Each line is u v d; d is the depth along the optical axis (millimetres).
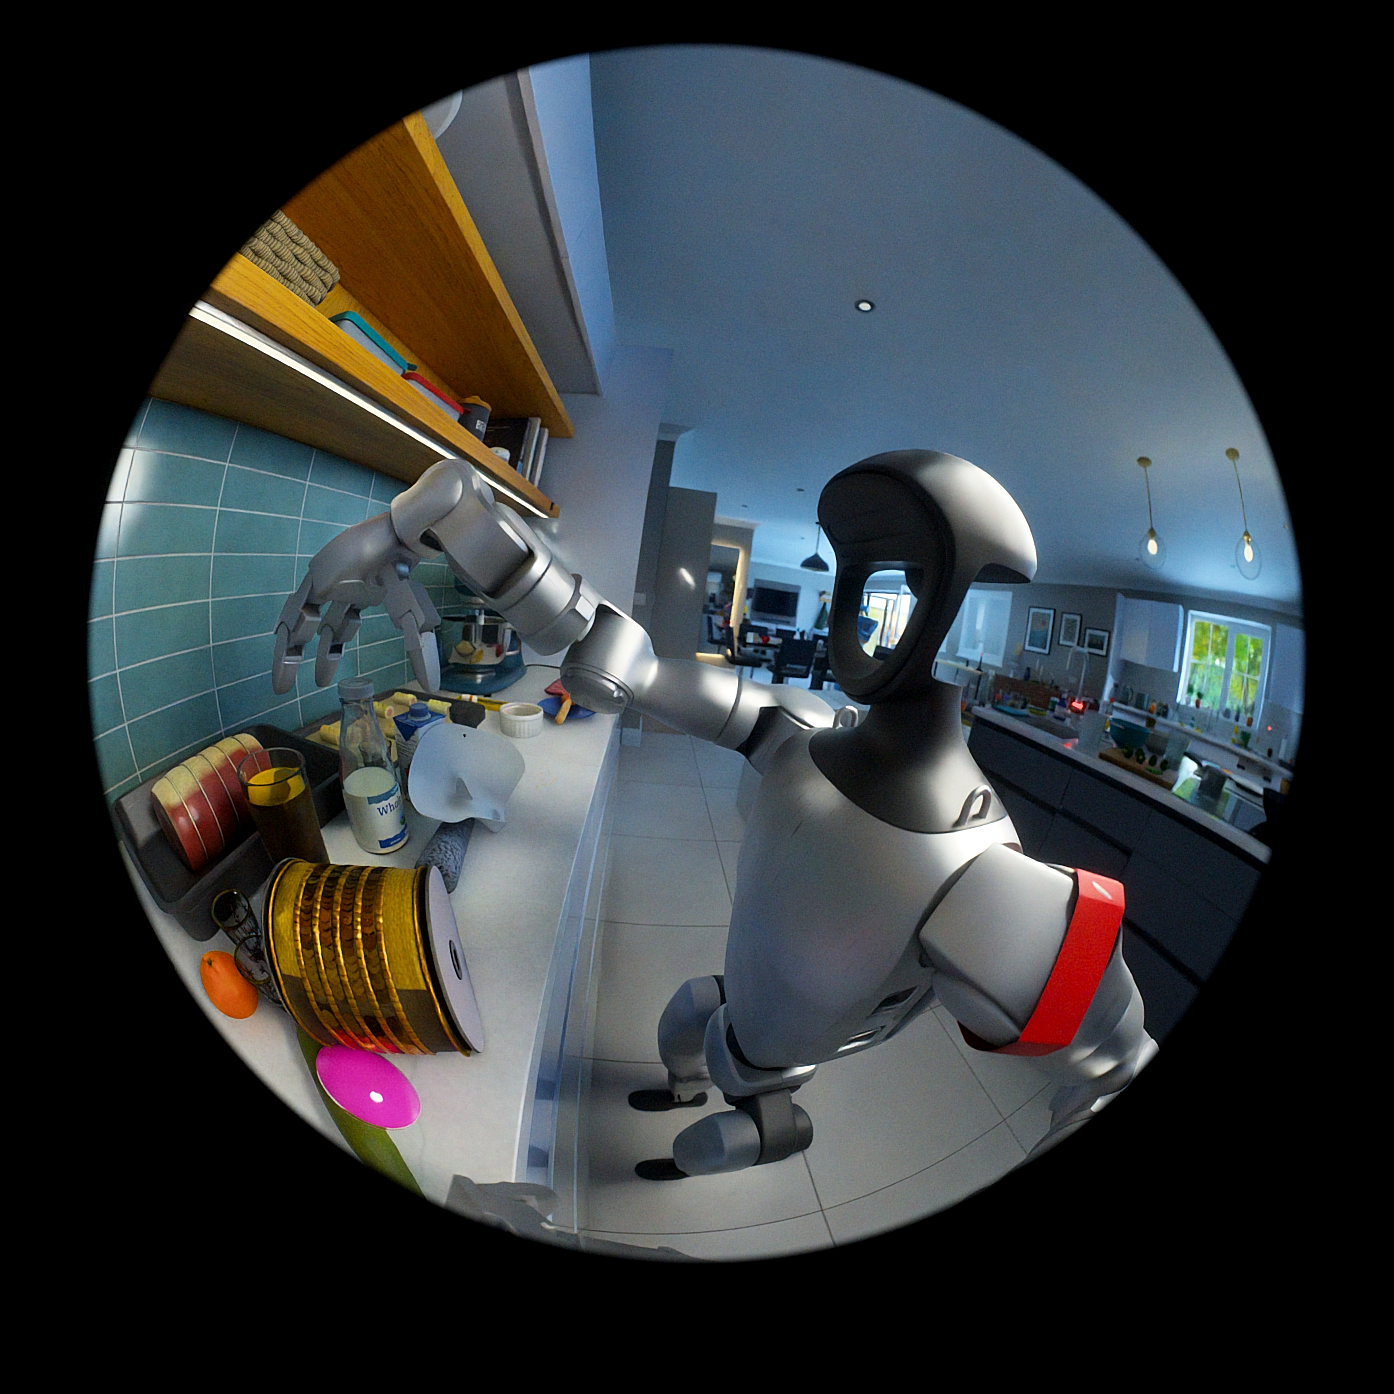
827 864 171
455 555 202
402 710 657
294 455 318
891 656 167
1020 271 416
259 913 112
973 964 85
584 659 283
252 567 289
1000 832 136
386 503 633
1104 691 2672
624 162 382
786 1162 266
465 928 239
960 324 830
